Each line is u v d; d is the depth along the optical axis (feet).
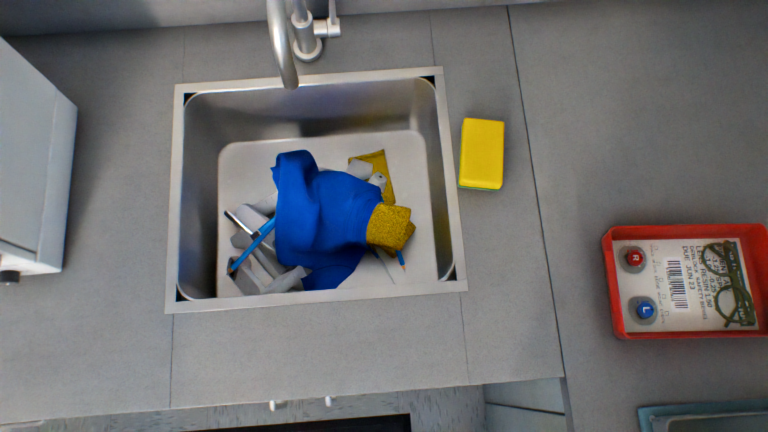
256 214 3.271
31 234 2.490
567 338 2.647
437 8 3.177
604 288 2.717
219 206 3.526
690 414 2.476
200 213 3.162
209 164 3.408
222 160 3.620
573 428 2.533
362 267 3.415
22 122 2.480
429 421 5.319
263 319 2.672
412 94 3.225
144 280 2.726
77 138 2.947
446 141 2.938
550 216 2.824
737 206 2.840
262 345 2.636
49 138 2.681
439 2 3.128
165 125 2.970
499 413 4.425
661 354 2.625
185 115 3.006
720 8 3.186
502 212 2.830
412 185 3.571
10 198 2.363
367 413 5.340
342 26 3.150
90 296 2.703
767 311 2.640
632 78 3.055
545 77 3.056
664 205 2.841
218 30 3.142
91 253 2.765
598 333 2.654
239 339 2.644
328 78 3.047
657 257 2.746
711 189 2.867
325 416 5.331
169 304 2.687
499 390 4.385
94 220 2.815
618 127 2.969
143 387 2.580
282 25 1.950
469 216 2.823
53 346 2.634
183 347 2.633
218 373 2.599
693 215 2.826
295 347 2.634
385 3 3.100
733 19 3.165
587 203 2.844
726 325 2.640
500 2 3.168
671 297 2.688
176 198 2.845
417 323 2.667
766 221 2.817
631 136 2.954
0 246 2.280
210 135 3.406
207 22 3.136
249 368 2.605
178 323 2.666
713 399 2.567
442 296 2.705
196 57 3.091
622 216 2.824
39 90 2.626
